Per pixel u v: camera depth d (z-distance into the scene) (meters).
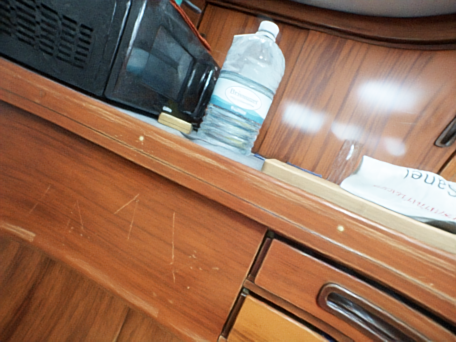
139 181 0.356
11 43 0.486
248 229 0.315
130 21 0.423
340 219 0.264
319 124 0.846
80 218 0.388
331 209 0.266
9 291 0.439
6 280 0.440
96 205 0.378
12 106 0.412
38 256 0.428
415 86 0.769
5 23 0.500
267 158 0.893
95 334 0.401
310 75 0.848
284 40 0.881
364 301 0.270
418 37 0.748
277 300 0.310
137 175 0.357
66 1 0.453
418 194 0.382
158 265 0.353
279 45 0.887
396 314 0.268
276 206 0.281
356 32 0.786
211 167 0.301
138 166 0.356
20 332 0.432
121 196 0.365
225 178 0.296
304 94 0.856
